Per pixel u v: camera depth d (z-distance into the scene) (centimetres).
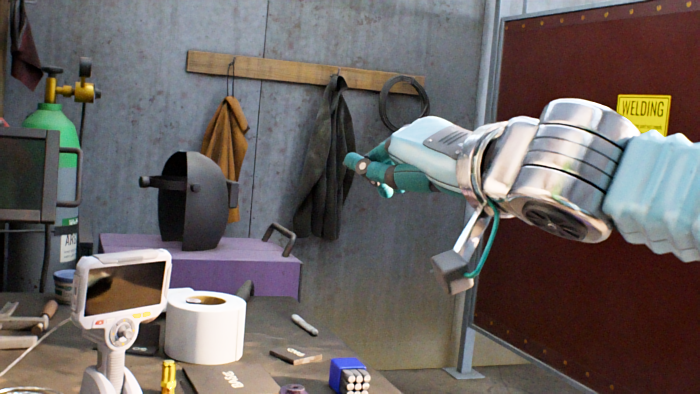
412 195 407.7
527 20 376.3
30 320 151.7
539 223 46.8
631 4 304.7
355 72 386.3
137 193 358.4
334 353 157.9
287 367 146.3
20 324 151.3
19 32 304.8
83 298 104.3
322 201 376.8
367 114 393.4
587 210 42.2
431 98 404.7
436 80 404.5
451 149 53.7
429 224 413.3
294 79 375.9
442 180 54.0
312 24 377.6
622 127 43.2
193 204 228.2
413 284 414.5
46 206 151.2
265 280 231.0
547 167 43.6
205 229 232.7
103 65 346.0
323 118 371.4
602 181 42.6
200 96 363.1
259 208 379.8
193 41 358.7
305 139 383.6
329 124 371.2
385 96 386.4
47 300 176.1
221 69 362.9
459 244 48.3
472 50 409.7
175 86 358.4
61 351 141.9
